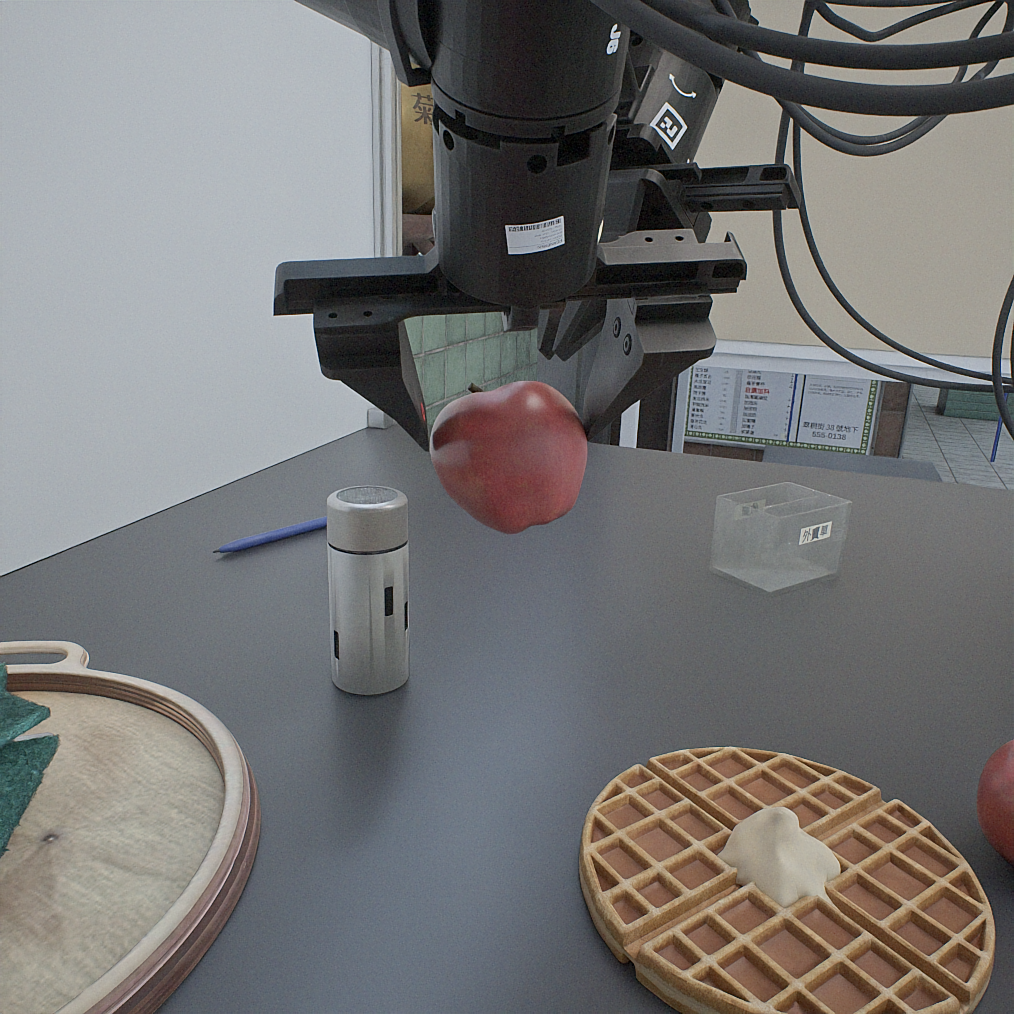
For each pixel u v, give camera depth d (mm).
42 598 663
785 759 461
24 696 519
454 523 862
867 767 485
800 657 610
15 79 654
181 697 499
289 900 376
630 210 371
